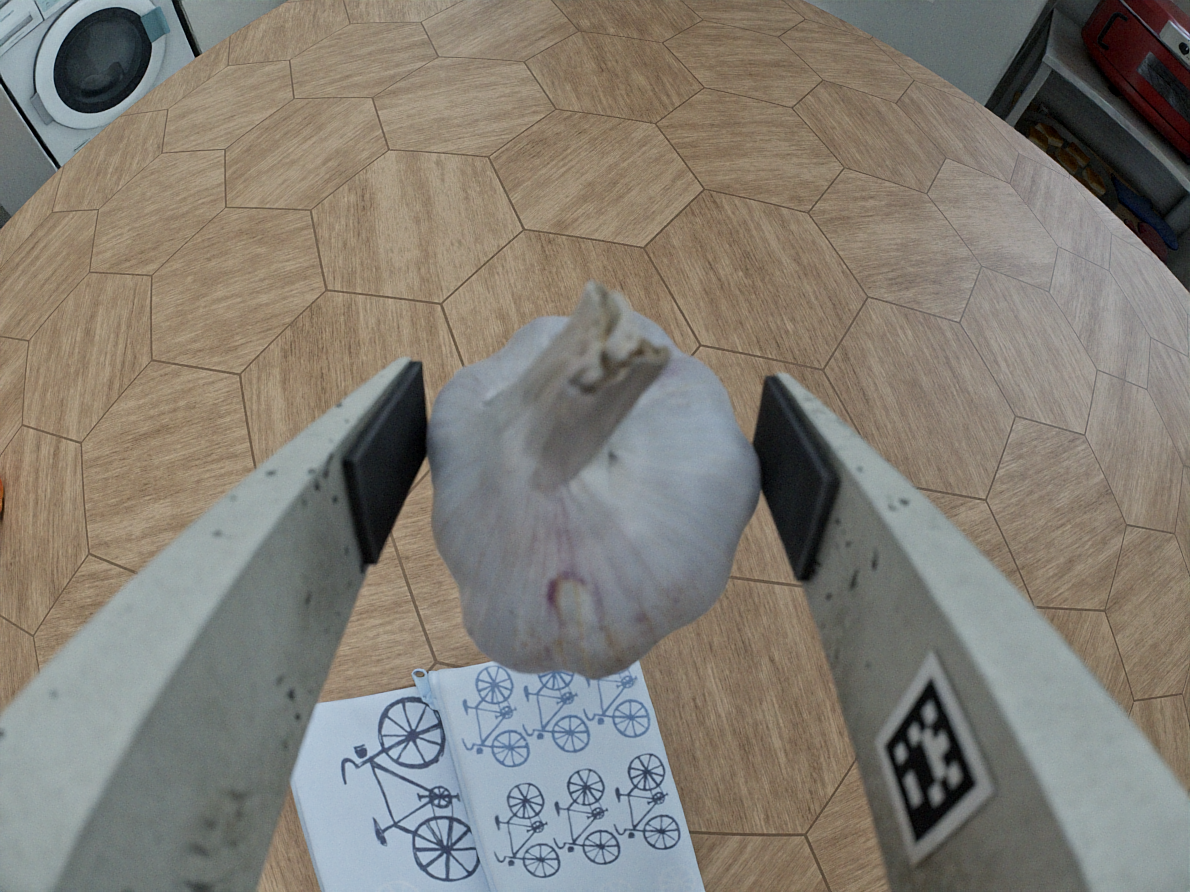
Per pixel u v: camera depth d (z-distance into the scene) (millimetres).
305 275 369
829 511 71
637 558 76
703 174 424
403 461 88
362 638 289
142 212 389
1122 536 337
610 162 422
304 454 64
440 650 290
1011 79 1300
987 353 385
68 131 1213
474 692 266
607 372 51
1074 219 467
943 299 399
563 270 381
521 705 267
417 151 418
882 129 474
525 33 490
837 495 69
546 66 468
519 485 74
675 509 78
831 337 376
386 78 455
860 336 379
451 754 257
